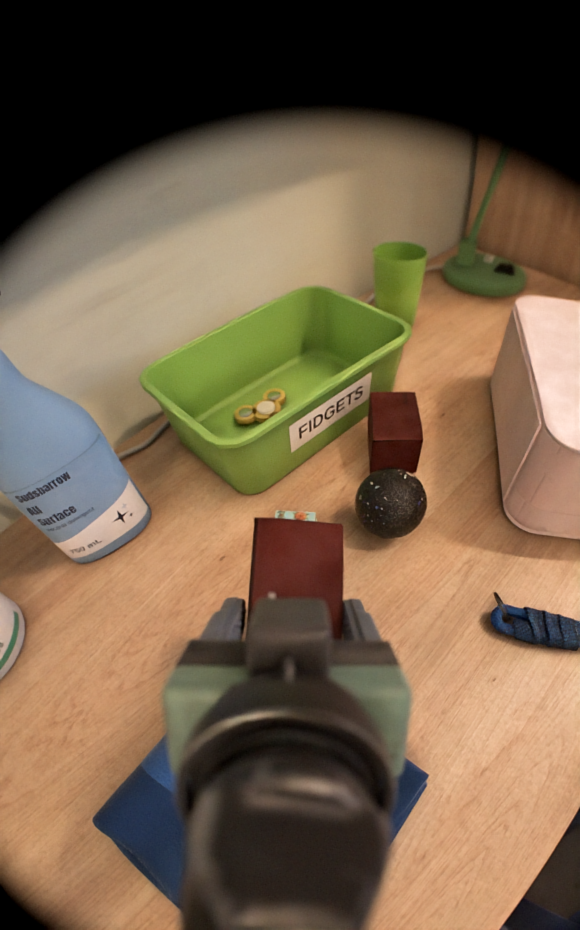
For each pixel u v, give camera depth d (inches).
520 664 12.79
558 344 14.25
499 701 12.24
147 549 15.79
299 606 5.33
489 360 21.07
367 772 3.99
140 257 14.99
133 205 13.37
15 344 13.47
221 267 17.95
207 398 19.08
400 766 5.04
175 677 4.77
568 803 10.62
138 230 14.20
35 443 11.02
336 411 16.71
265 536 8.23
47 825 10.84
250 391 20.31
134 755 11.90
